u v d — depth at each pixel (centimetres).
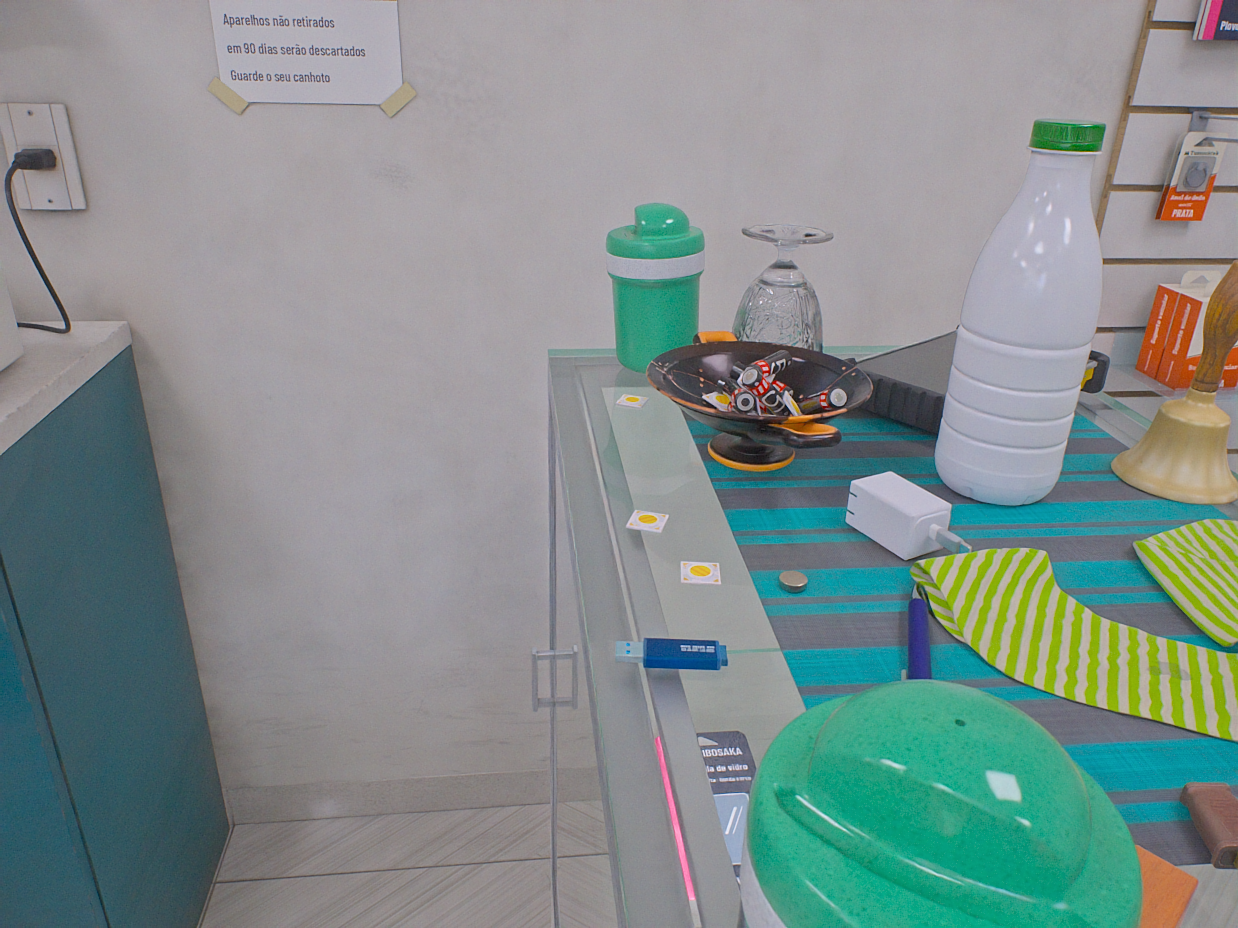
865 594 52.3
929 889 19.8
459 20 109.5
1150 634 49.3
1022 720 21.1
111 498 112.8
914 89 118.8
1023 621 49.4
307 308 121.6
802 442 56.8
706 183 120.8
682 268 79.1
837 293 129.2
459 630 145.5
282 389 125.8
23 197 111.2
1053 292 56.0
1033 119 122.2
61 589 99.8
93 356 108.8
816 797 21.7
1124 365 137.3
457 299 123.4
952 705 21.1
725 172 120.5
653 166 119.1
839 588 52.8
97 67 107.2
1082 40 118.7
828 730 21.7
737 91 116.4
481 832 156.6
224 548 134.8
